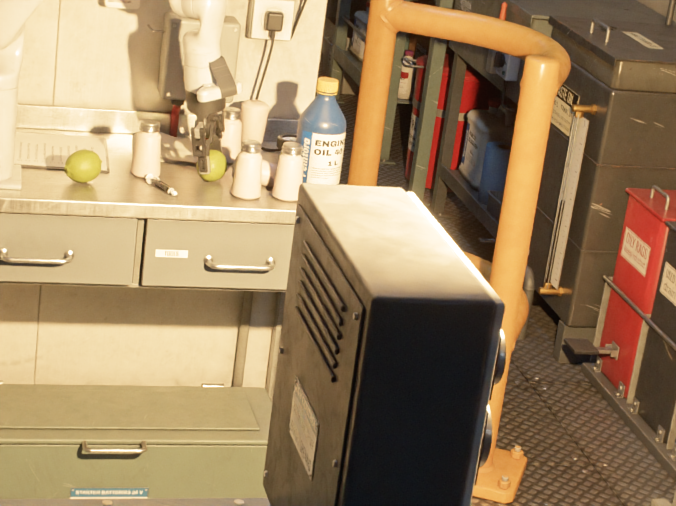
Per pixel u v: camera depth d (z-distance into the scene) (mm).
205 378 3639
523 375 4680
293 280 1875
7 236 2952
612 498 4024
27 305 3477
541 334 4987
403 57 6510
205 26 2968
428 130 5962
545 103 3678
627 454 4270
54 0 3254
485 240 4940
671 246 4283
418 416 1626
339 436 1655
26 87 3305
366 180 4390
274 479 1933
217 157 3114
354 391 1617
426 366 1607
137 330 3558
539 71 3649
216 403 3489
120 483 3329
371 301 1572
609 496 4032
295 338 1855
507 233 3790
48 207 2937
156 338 3575
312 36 3406
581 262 4667
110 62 3326
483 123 5634
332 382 1689
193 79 3026
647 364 4395
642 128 4555
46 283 3021
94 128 3357
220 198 3060
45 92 3318
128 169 3155
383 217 1797
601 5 5296
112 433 3311
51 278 3001
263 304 3605
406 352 1596
